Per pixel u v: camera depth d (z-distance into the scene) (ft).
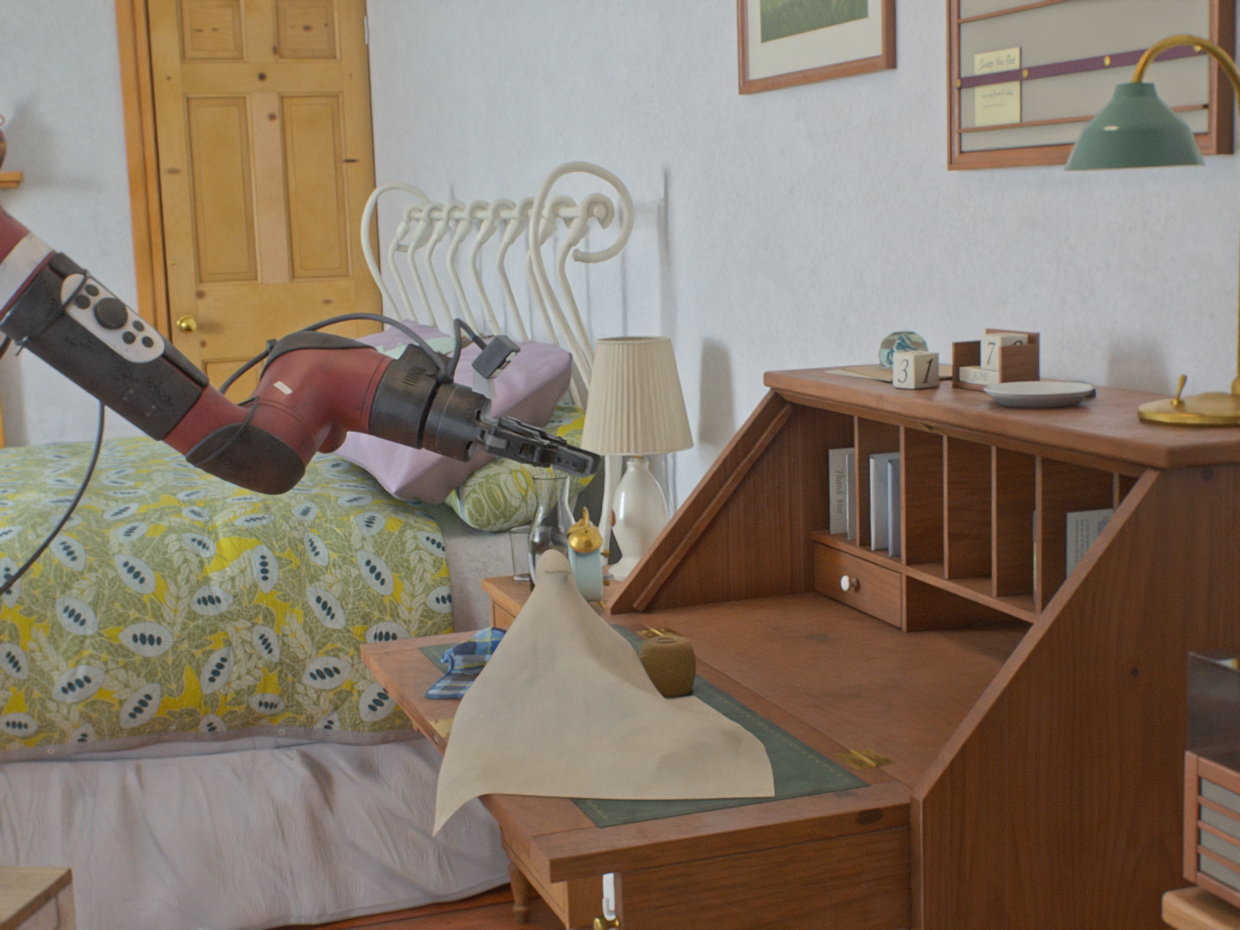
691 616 7.043
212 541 10.128
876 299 8.118
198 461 5.634
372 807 10.520
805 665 6.243
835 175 8.409
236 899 10.186
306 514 10.525
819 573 7.340
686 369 10.460
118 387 5.478
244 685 10.007
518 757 5.234
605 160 11.527
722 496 7.181
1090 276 6.512
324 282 18.395
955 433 5.927
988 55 6.940
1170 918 3.936
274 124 18.021
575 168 10.351
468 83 14.616
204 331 18.061
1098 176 6.414
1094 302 6.502
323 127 18.195
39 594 9.643
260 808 10.182
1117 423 5.295
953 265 7.439
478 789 5.048
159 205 17.755
